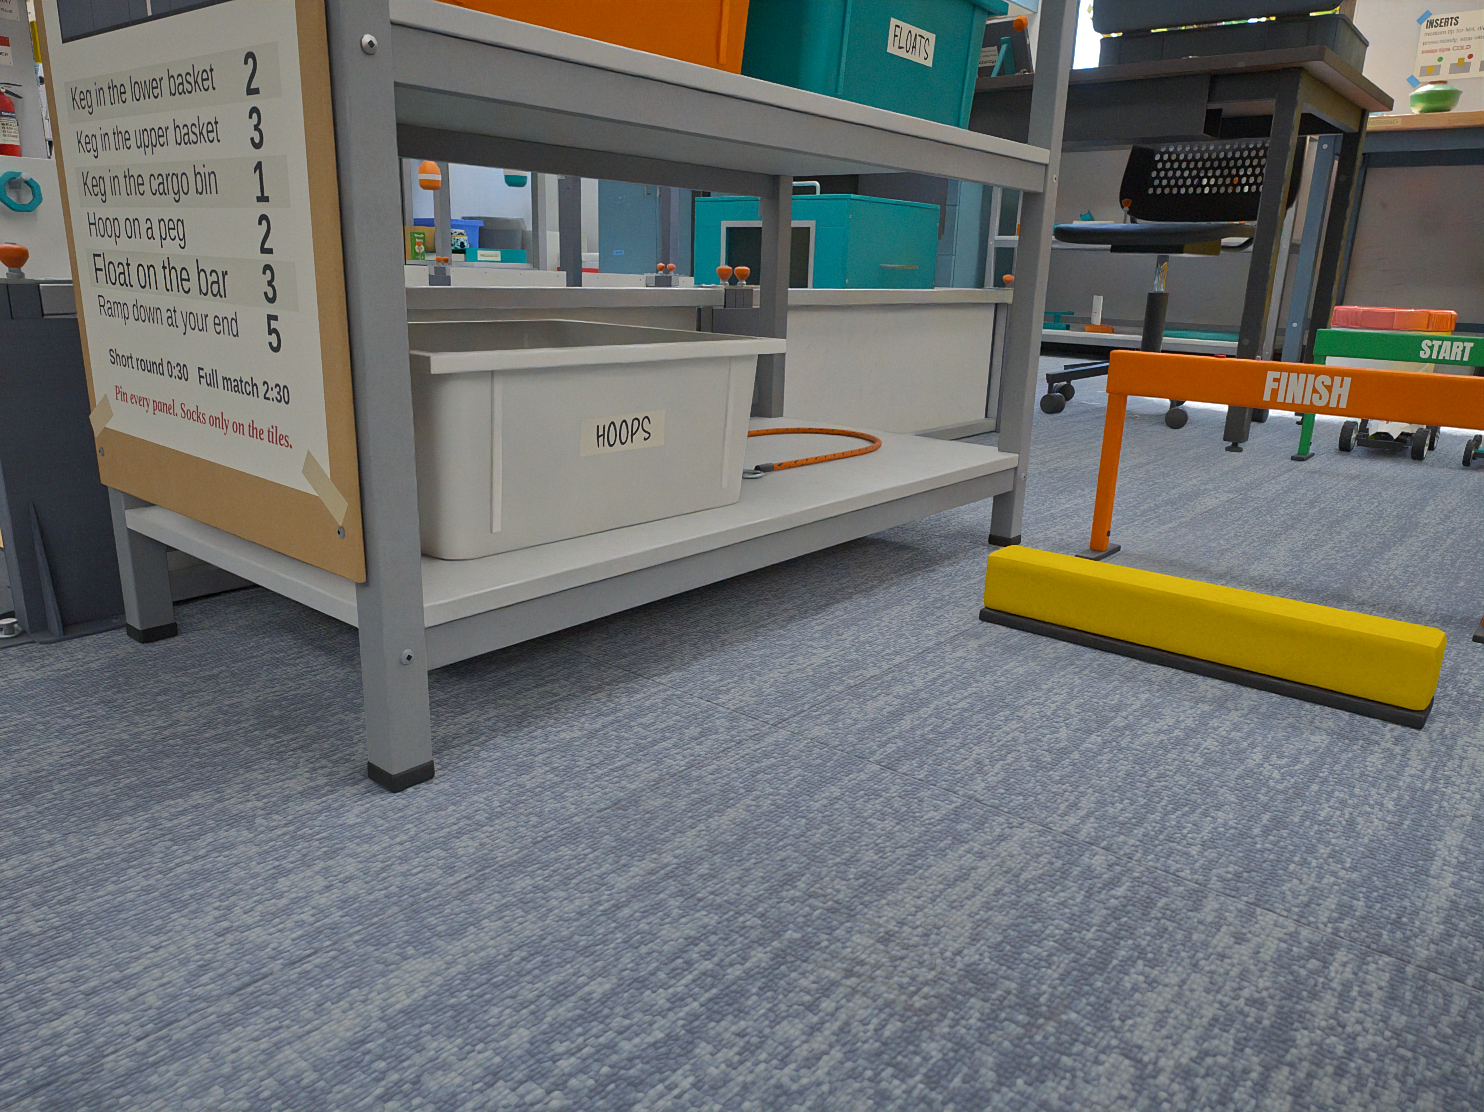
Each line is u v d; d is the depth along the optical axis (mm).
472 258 3870
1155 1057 463
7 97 4338
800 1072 448
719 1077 444
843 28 947
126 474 833
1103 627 960
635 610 1036
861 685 867
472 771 701
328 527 640
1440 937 555
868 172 1357
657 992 494
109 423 834
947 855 618
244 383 674
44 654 878
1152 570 1235
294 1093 428
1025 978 512
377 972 502
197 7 621
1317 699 855
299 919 540
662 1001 488
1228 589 923
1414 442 2066
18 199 3260
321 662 880
